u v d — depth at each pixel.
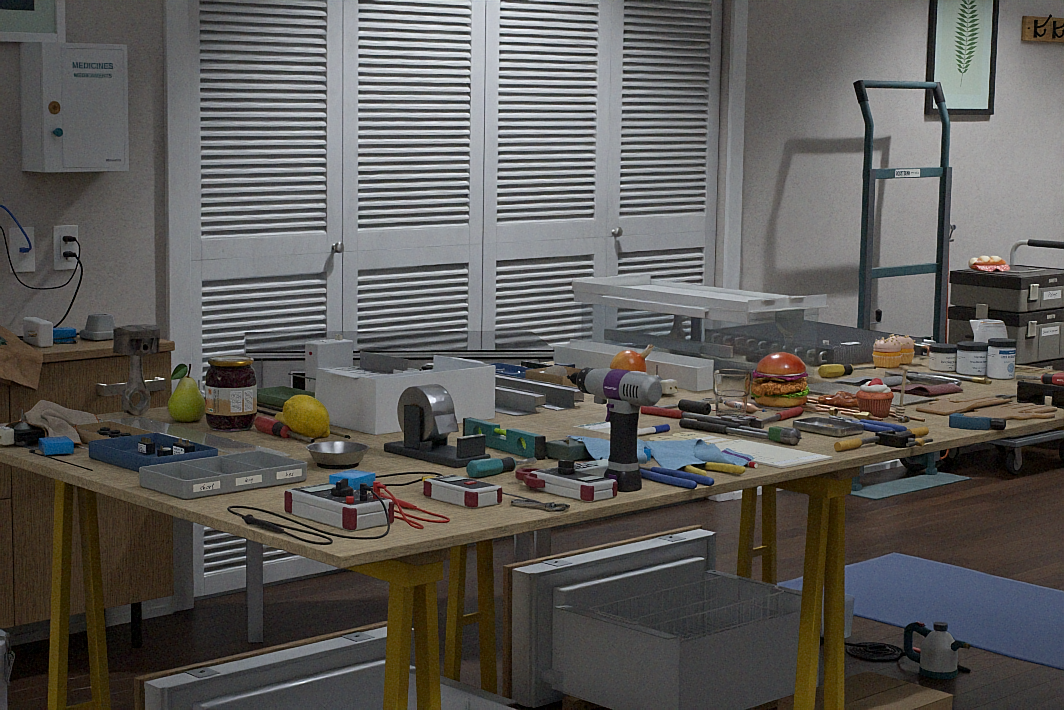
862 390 3.887
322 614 5.314
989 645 5.114
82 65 4.819
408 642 2.901
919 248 7.529
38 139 4.790
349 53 5.567
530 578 4.496
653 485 3.189
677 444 3.484
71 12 4.913
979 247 7.810
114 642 5.017
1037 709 4.594
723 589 4.811
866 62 7.169
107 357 4.748
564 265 6.261
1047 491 7.126
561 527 6.411
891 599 5.562
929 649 4.821
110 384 4.720
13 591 4.644
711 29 6.611
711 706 4.351
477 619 4.388
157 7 5.082
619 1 6.292
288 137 5.476
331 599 5.470
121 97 4.906
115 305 5.097
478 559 4.388
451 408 3.387
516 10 6.013
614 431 3.136
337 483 2.878
